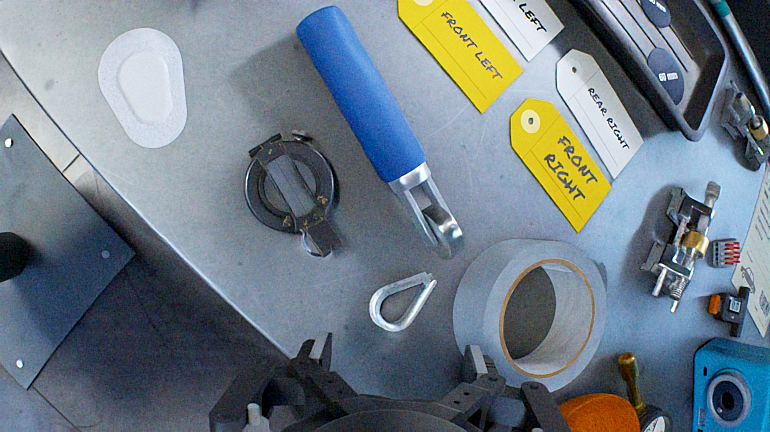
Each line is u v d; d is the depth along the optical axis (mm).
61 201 1044
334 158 355
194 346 1162
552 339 405
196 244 328
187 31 321
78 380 1070
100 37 302
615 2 434
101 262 1078
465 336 369
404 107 370
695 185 475
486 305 344
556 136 412
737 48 496
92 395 1081
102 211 1090
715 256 486
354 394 200
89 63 300
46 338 1033
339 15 322
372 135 332
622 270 440
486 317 344
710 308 481
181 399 1152
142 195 316
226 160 333
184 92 322
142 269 1122
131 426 1112
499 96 395
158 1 313
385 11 364
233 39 331
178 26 319
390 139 331
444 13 378
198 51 324
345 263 359
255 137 338
